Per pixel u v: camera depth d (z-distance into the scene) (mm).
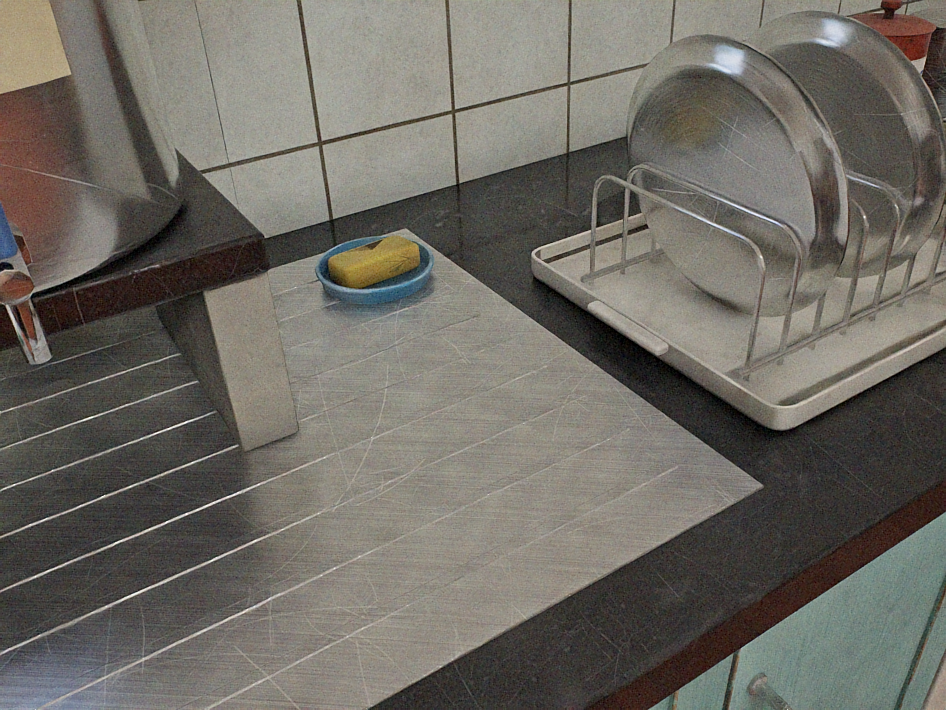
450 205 873
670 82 595
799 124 523
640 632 423
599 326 664
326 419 577
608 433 549
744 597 438
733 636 443
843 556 474
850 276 683
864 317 634
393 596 446
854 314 654
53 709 399
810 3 1087
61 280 428
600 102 975
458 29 836
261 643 425
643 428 553
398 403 589
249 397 532
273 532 488
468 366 623
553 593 443
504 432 557
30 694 407
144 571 469
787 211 555
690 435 545
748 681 574
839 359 605
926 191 585
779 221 563
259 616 440
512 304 699
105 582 464
